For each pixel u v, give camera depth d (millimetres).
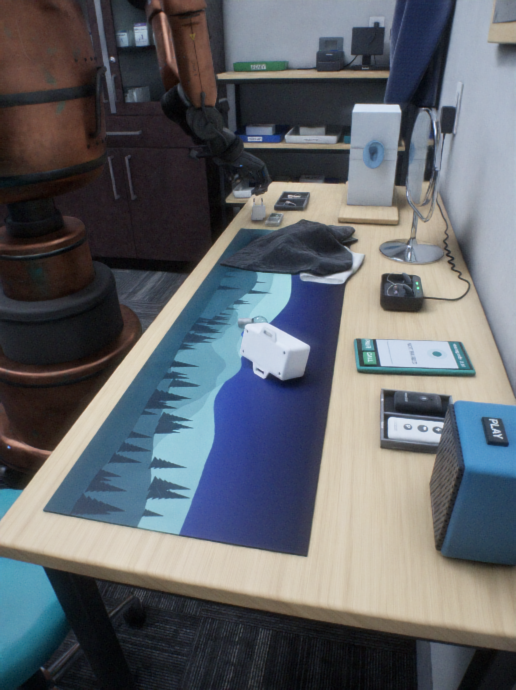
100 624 564
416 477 495
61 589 510
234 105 2621
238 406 594
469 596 386
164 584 414
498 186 778
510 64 750
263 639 1077
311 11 2319
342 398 606
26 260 1047
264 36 2417
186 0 849
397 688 982
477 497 367
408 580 400
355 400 602
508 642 363
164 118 2289
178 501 474
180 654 1053
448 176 1272
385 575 405
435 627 370
